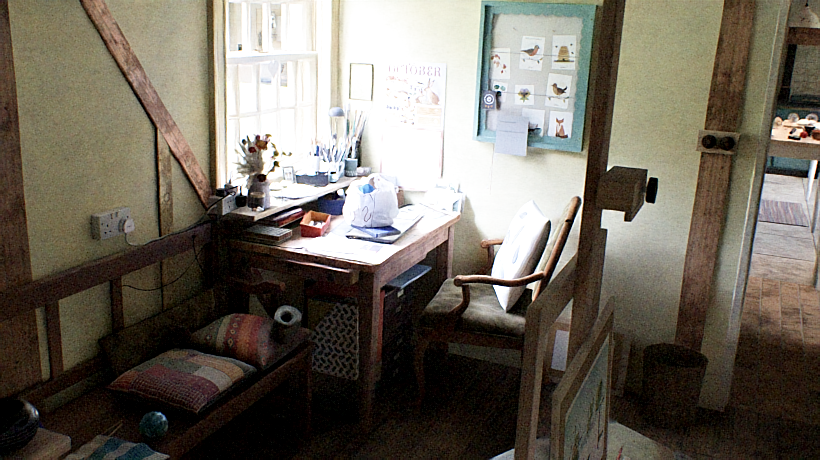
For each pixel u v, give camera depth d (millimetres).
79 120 2611
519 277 3424
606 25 1322
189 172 3139
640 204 1420
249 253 3290
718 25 3335
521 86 3717
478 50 3734
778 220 7311
